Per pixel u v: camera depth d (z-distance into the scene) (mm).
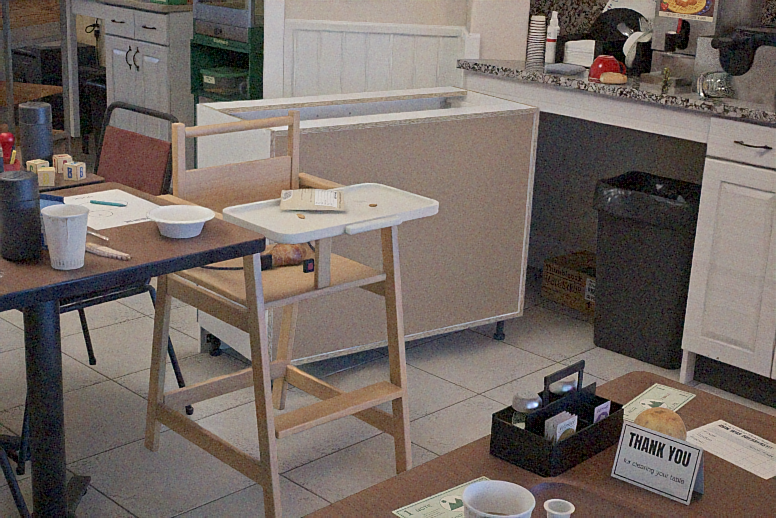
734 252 3507
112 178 3371
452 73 4392
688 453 1465
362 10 4328
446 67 4385
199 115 3577
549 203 4761
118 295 3154
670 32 3722
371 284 3019
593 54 4019
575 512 1423
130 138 3329
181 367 3694
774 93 3425
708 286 3597
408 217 2747
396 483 1481
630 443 1513
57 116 6852
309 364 3763
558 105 3885
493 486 1298
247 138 3345
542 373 3776
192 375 3638
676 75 3824
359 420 3380
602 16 4171
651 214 3739
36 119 2936
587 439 1554
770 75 3424
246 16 5216
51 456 2566
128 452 3130
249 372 3264
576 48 4060
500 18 4122
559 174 4699
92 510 2834
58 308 2496
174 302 4265
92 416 3330
